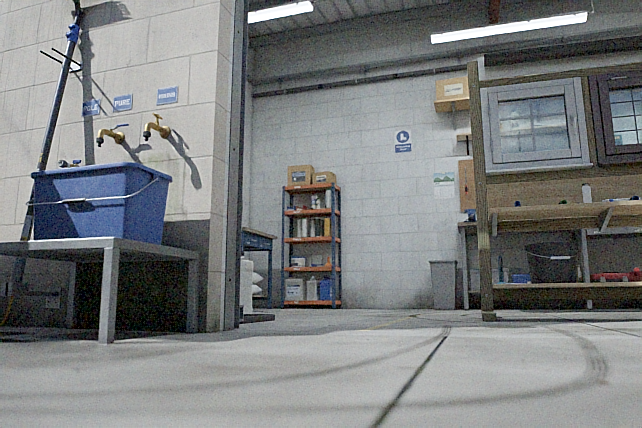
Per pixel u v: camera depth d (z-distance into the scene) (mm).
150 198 1671
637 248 4999
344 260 5978
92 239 1399
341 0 5856
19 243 1488
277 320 2790
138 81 2065
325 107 6408
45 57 2276
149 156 1978
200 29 2007
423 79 6050
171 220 1892
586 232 4659
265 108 6692
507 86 3076
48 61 2264
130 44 2116
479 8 5796
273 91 6622
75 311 1936
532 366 886
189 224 1863
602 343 1294
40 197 1689
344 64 6427
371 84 6258
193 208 1870
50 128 2031
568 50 2883
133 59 2095
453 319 2854
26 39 2343
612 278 4585
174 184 1916
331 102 6393
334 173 6212
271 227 6361
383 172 6011
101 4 2217
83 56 2196
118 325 1889
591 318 2782
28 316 2041
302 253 6165
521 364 915
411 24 6224
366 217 5982
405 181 5905
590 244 5149
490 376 780
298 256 6176
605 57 2908
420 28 6176
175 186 1913
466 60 5917
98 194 1608
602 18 5491
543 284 2551
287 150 6477
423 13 6036
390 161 6006
